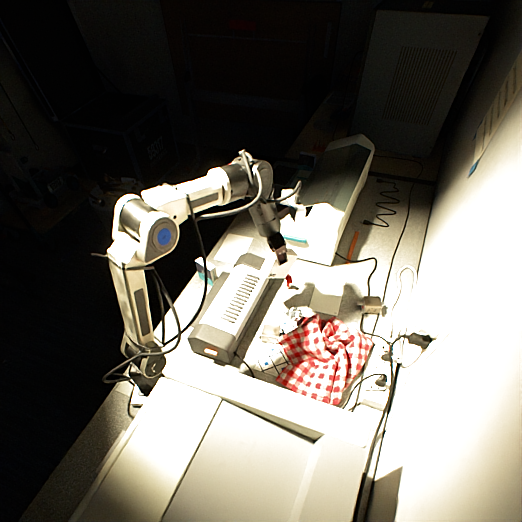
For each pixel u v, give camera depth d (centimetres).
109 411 76.0
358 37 186.3
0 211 229.6
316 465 43.2
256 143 259.6
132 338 61.2
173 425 48.7
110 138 219.6
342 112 150.0
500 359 34.2
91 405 159.8
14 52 195.8
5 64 204.3
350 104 160.4
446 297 60.4
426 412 50.1
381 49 109.2
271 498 44.9
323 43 174.8
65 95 227.9
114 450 47.1
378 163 129.7
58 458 146.1
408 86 113.5
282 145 252.9
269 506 44.4
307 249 96.4
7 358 177.9
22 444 150.5
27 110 224.5
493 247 46.5
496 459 29.0
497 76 82.6
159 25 219.8
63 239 233.4
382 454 66.4
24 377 170.6
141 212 45.4
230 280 86.5
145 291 53.2
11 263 221.6
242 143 264.1
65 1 209.8
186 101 229.7
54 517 64.0
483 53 116.3
